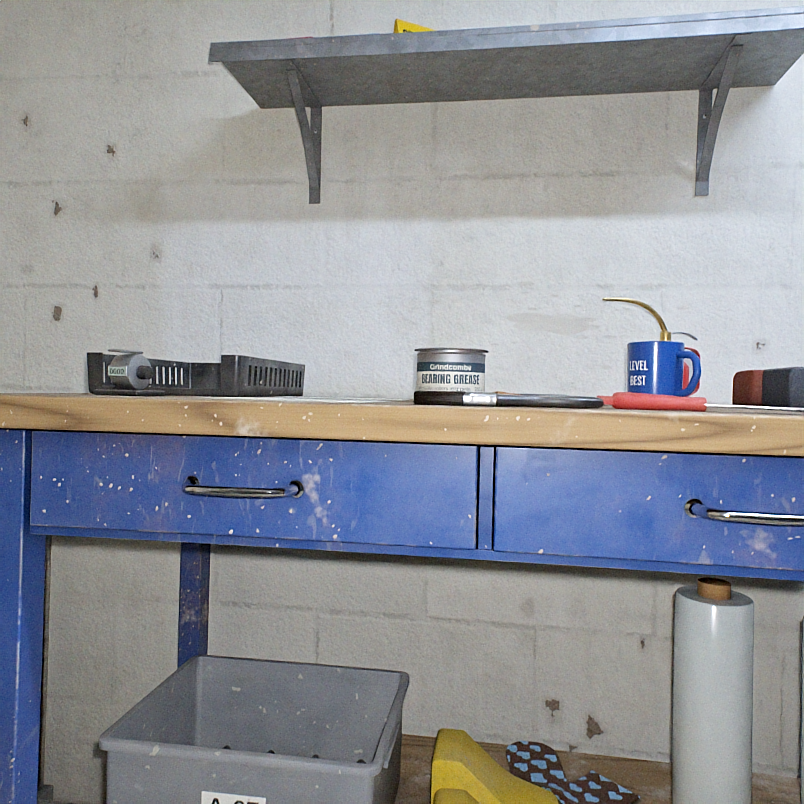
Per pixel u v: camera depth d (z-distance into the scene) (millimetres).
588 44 1095
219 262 1394
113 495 795
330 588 1362
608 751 1282
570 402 758
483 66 1173
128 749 899
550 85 1240
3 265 1466
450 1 1320
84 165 1437
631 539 708
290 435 705
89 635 1440
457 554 749
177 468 783
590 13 1281
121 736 954
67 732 1448
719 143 1248
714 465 695
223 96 1390
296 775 875
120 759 912
